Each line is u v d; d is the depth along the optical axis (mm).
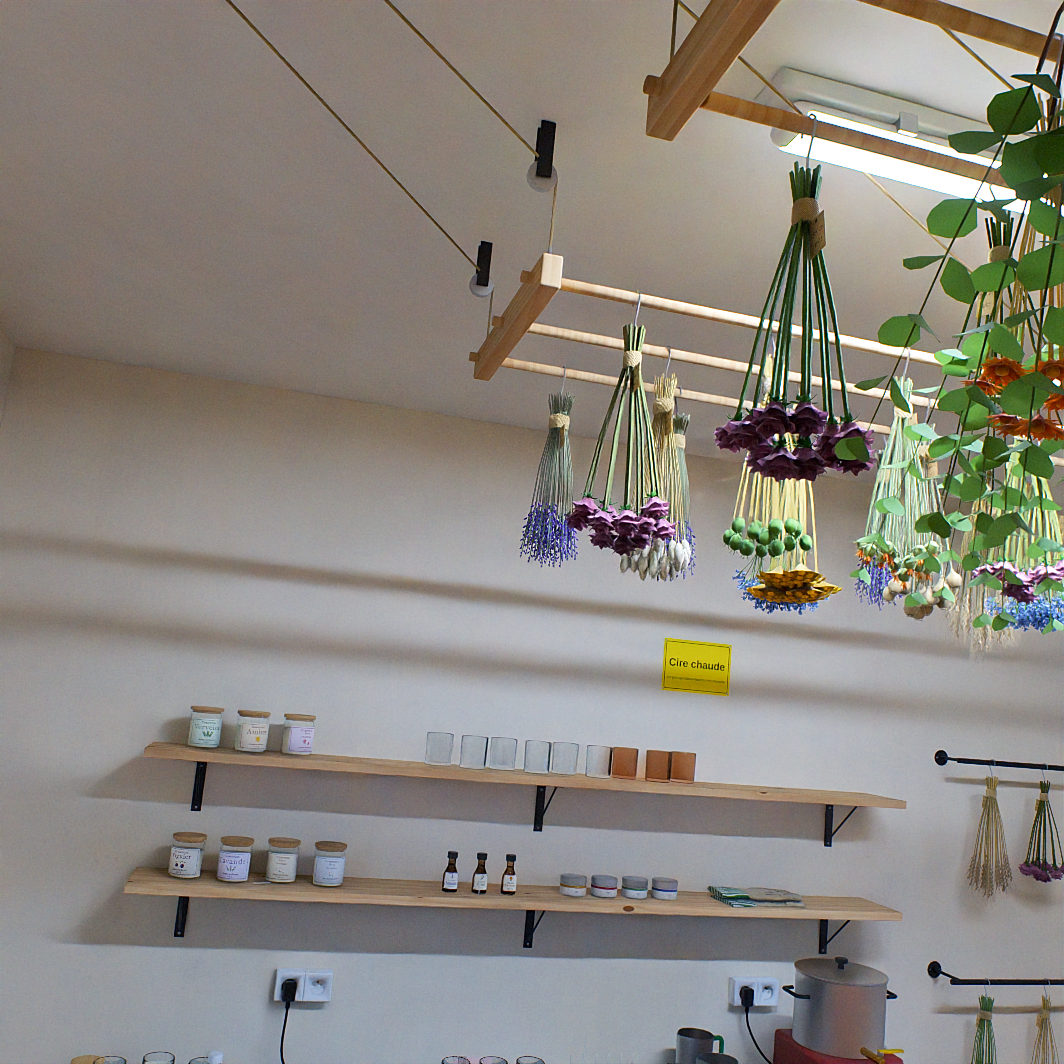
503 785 2622
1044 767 2918
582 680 2718
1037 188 525
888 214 1437
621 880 2672
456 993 2518
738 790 2583
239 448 2558
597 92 1212
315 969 2431
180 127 1375
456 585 2661
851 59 1106
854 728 2920
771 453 824
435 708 2602
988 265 569
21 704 2341
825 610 2947
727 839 2768
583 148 1340
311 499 2589
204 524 2509
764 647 2878
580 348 2109
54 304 2124
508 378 2354
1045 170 559
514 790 2628
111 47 1204
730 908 2534
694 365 2148
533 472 2762
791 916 2575
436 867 2547
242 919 2407
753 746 2827
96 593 2419
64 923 2302
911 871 2907
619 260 1671
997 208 518
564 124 1287
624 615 2776
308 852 2469
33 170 1533
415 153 1391
